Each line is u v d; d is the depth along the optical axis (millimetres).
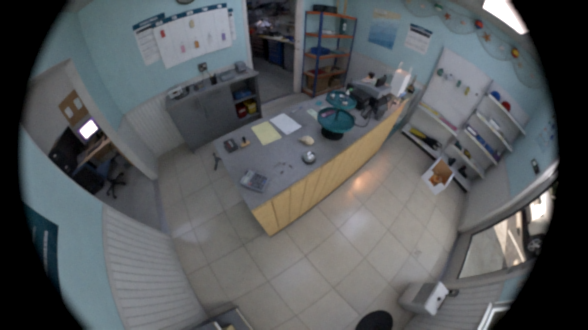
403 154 2182
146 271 670
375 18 1913
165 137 2028
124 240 649
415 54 1760
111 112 1047
